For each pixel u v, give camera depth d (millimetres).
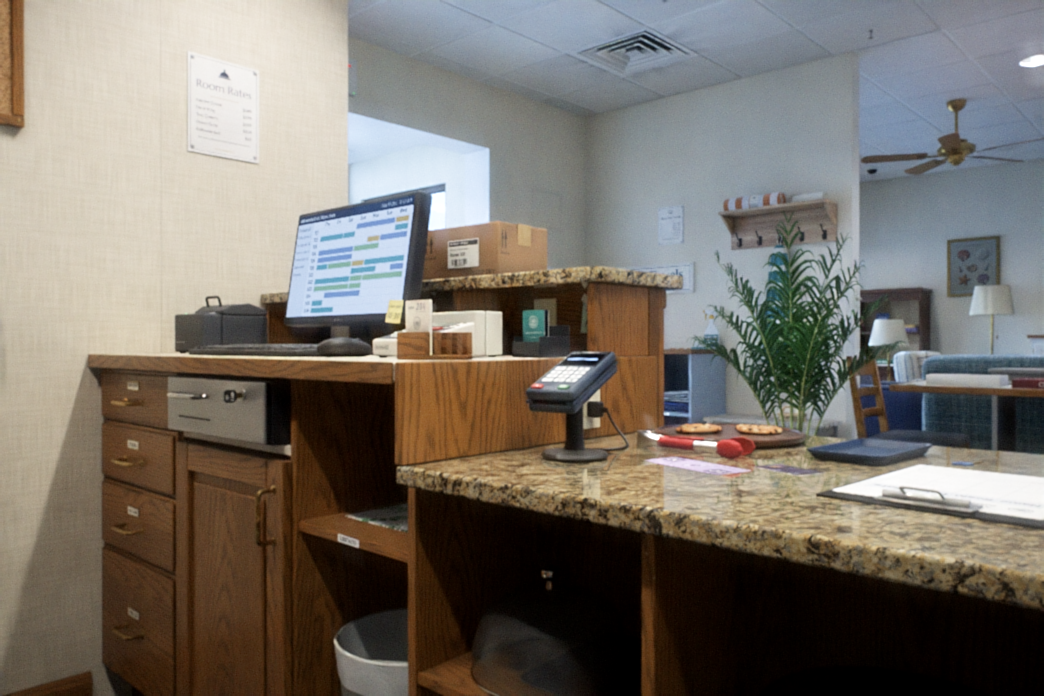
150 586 1806
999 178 7883
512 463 1179
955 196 8154
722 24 4425
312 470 1445
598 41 4686
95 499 2018
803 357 3593
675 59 4977
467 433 1245
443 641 1234
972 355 5293
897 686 946
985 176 7967
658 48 5014
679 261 5669
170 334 2158
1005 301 7500
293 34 2435
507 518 1341
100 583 2028
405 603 1606
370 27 4467
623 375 1559
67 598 1971
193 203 2205
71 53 1974
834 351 3739
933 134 6762
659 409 1692
